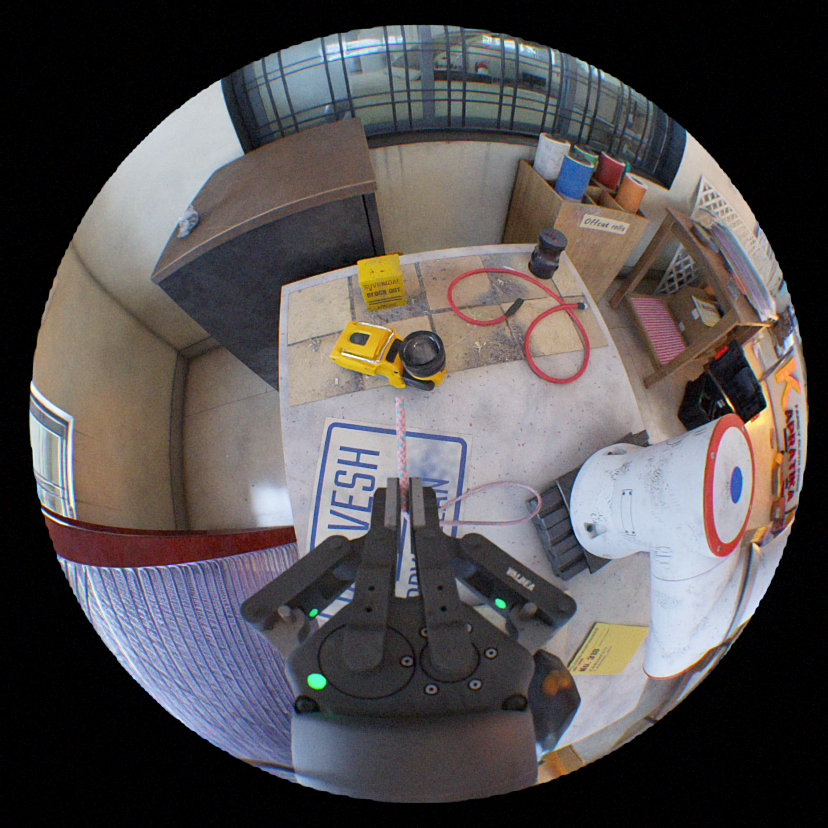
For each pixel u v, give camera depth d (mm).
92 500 490
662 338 1134
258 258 436
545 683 169
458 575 121
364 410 416
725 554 103
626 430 392
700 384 1051
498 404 411
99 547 125
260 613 80
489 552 113
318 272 523
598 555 293
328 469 394
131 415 859
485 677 64
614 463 281
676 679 574
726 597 83
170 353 1207
